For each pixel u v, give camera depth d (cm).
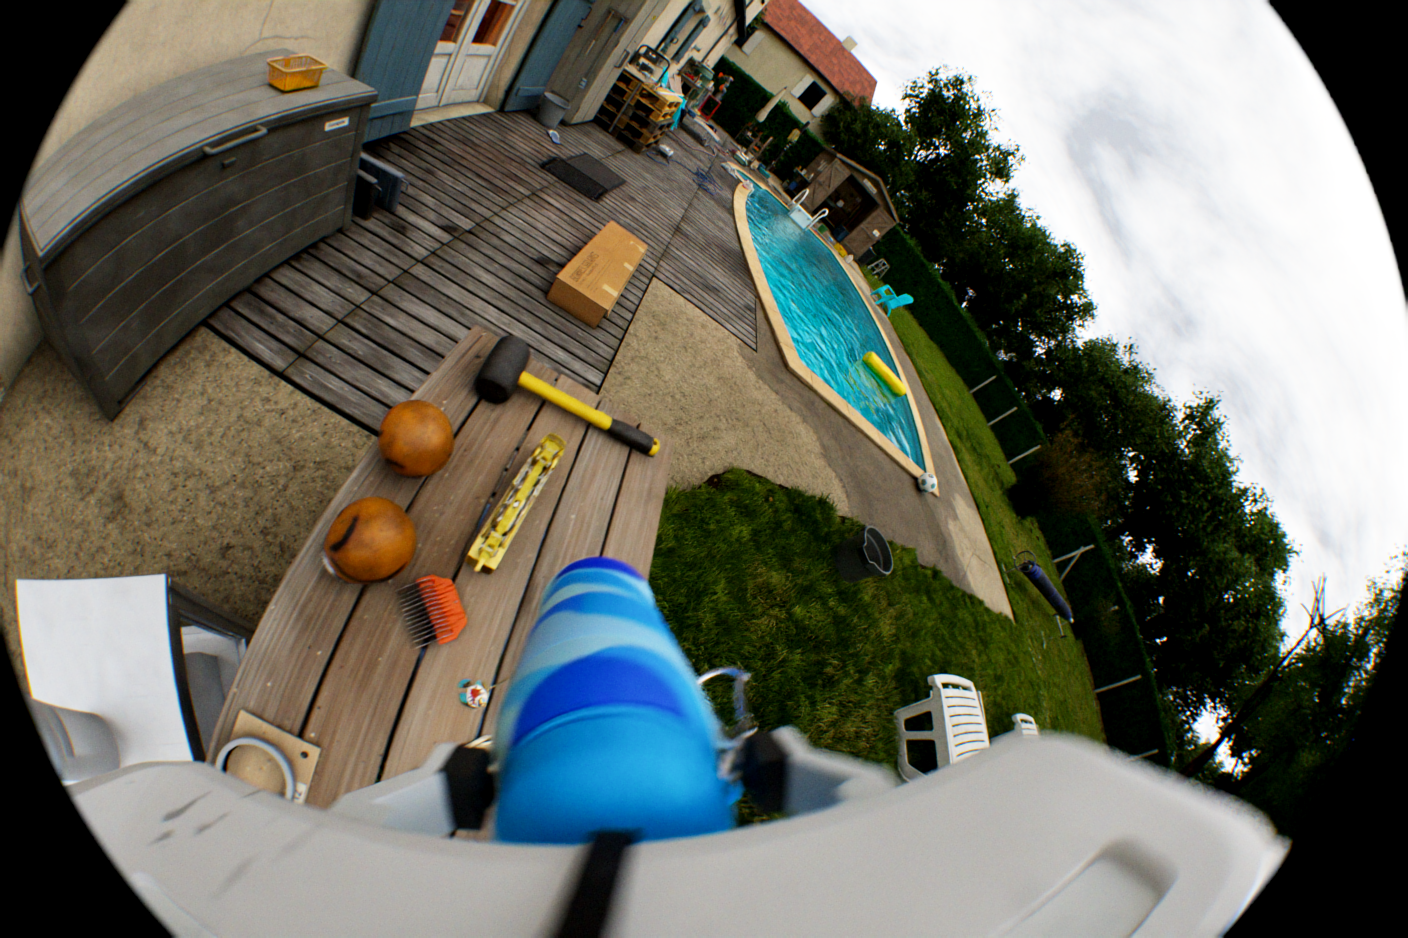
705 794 7.6
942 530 384.1
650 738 8.4
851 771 7.3
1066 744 5.3
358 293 114.9
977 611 336.4
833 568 216.7
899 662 203.8
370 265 122.8
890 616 222.5
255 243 77.0
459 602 37.7
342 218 113.9
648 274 254.8
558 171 255.2
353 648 28.9
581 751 7.6
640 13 243.3
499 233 180.9
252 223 71.3
